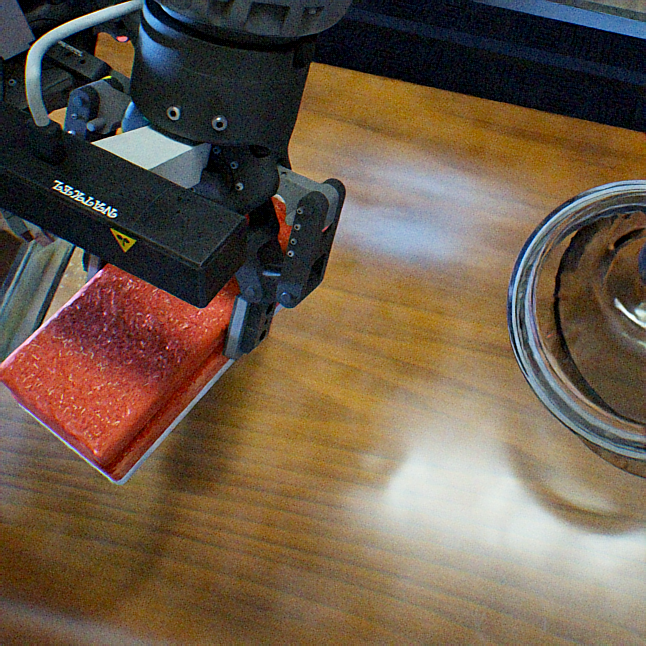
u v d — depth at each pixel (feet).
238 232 1.180
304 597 1.898
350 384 2.120
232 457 2.040
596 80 5.486
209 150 1.397
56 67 1.679
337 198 1.423
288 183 1.414
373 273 2.258
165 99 1.310
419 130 2.465
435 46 5.652
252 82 1.306
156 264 1.158
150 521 1.974
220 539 1.955
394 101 2.512
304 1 1.242
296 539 1.954
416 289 2.236
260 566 1.928
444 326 2.189
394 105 2.505
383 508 1.984
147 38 1.309
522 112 2.491
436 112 2.493
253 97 1.318
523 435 2.060
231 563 1.931
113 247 1.178
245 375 2.132
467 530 1.961
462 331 2.182
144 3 1.326
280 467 2.028
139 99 1.340
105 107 1.487
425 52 6.079
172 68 1.290
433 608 1.886
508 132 2.460
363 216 2.337
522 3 3.308
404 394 2.108
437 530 1.961
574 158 2.418
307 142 2.448
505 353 2.155
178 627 1.871
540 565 1.925
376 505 1.987
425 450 2.045
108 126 1.496
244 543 1.950
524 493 1.998
